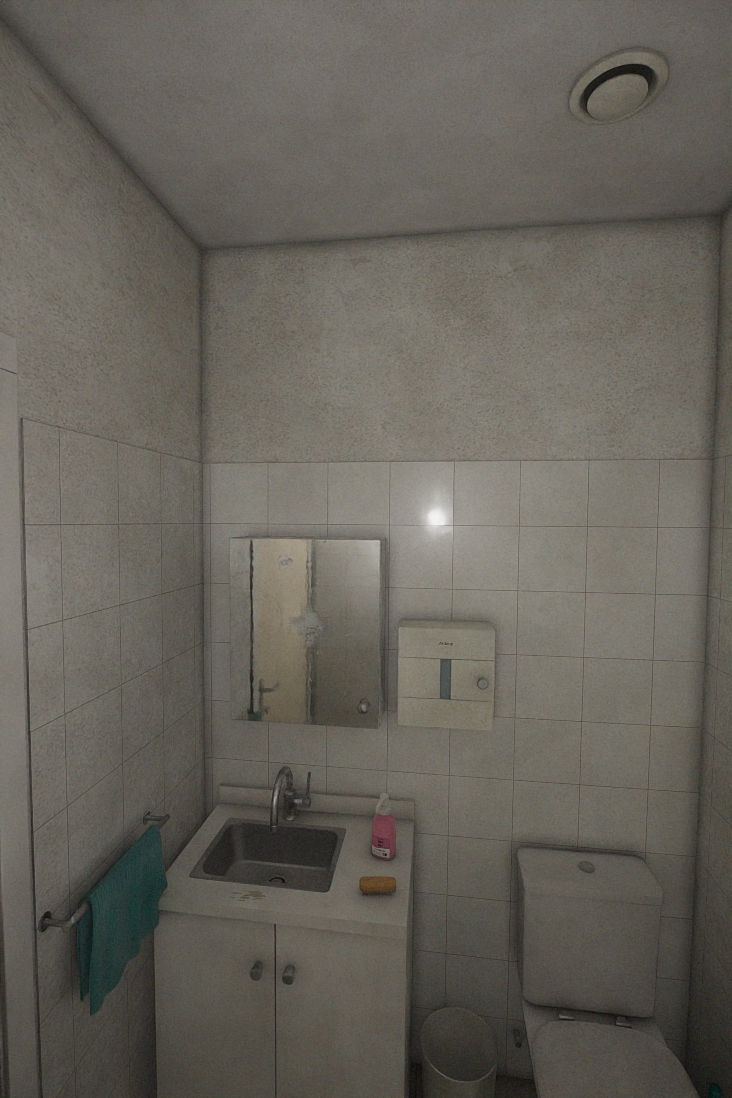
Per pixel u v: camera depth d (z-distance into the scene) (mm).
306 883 1537
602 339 1536
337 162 1275
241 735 1746
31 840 1004
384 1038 1264
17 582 949
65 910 1093
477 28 921
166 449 1497
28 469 980
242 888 1346
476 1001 1674
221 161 1273
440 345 1603
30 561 988
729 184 1339
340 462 1658
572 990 1455
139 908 1222
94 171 1160
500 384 1583
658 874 1577
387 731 1675
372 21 909
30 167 976
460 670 1510
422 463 1622
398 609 1653
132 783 1337
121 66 1003
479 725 1509
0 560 911
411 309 1610
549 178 1327
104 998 1109
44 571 1025
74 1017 1122
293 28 923
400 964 1250
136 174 1322
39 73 992
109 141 1205
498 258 1567
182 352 1582
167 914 1331
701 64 986
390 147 1222
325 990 1280
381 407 1637
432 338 1605
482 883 1654
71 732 1107
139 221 1341
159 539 1456
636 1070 1259
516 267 1561
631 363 1528
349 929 1243
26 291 974
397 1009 1256
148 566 1402
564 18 899
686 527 1523
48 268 1028
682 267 1497
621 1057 1291
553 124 1145
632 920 1421
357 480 1653
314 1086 1296
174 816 1560
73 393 1107
